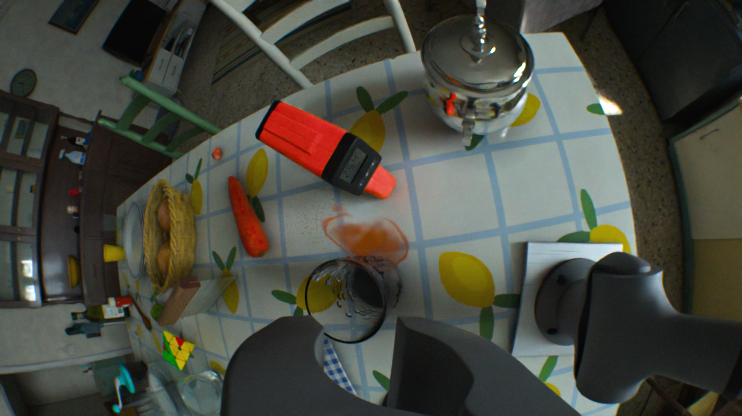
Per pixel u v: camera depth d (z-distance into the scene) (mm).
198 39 2070
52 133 676
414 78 308
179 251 390
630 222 195
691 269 446
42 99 568
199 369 424
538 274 230
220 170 422
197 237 435
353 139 175
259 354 54
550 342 214
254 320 364
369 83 330
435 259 280
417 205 293
